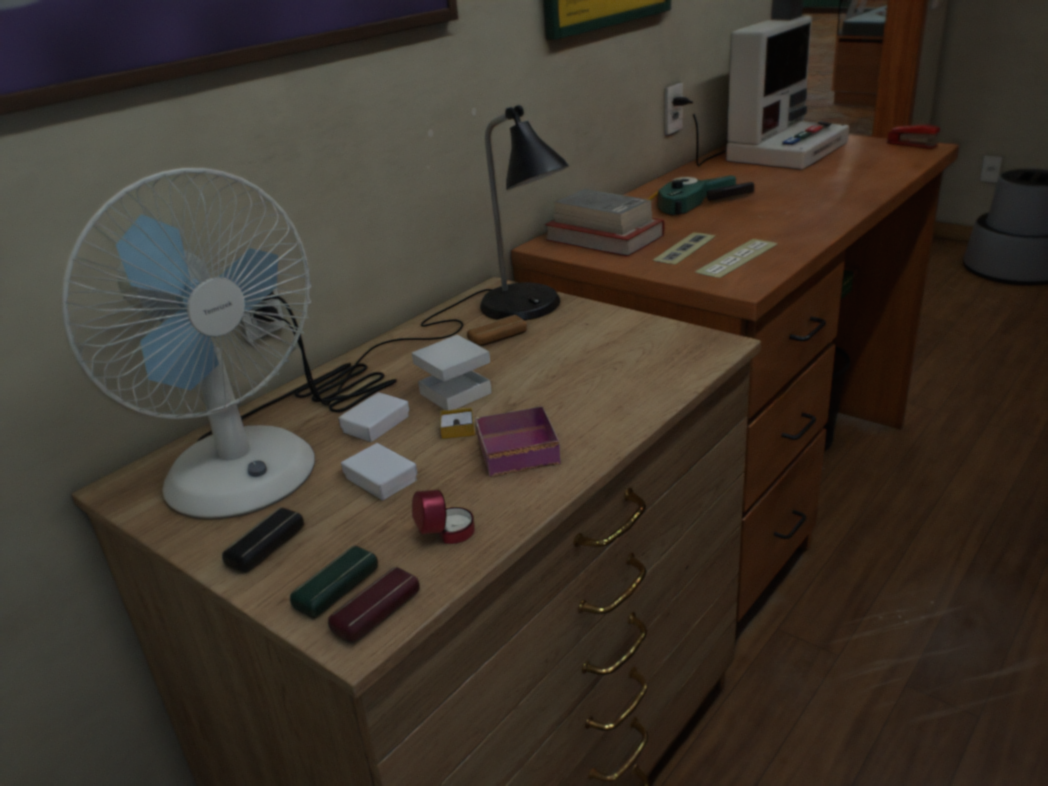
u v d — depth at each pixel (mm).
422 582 1045
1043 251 3609
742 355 1486
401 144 1590
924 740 1799
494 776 1218
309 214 1473
